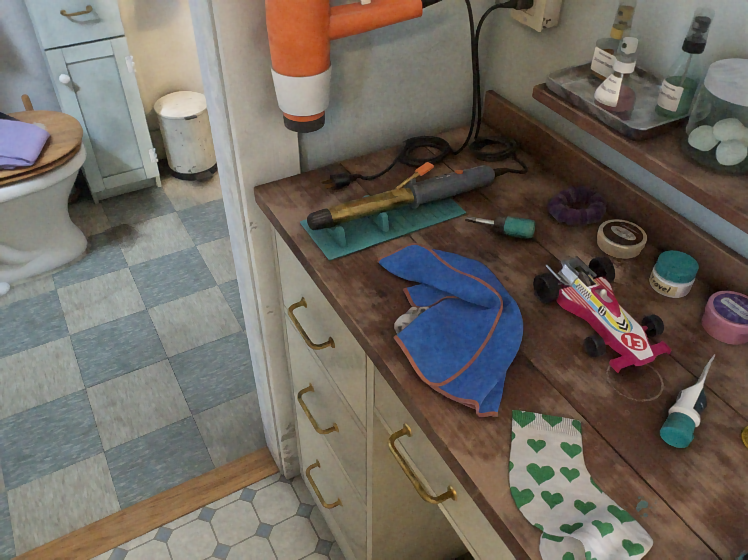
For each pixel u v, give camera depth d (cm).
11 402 177.6
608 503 63.9
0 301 206.6
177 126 242.3
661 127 76.6
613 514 62.5
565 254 92.7
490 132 117.9
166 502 155.9
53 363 187.9
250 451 166.9
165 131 245.7
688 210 88.8
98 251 225.1
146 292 210.2
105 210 242.7
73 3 200.7
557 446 68.9
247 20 88.6
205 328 198.6
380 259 89.9
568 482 65.7
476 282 82.7
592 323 81.0
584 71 88.9
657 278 86.1
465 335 79.9
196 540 149.4
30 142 187.7
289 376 136.1
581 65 88.2
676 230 89.6
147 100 252.7
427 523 127.1
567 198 99.8
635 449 69.0
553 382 75.6
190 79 256.1
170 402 178.1
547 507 63.7
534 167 109.4
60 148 192.0
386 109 111.4
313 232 95.3
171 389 181.4
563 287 86.4
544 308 84.6
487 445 69.2
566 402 73.5
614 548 60.1
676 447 69.2
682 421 67.9
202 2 88.6
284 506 155.8
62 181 197.8
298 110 92.2
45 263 213.8
